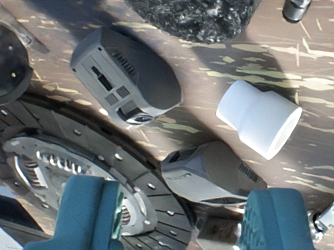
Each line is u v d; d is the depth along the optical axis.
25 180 0.750
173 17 0.360
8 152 0.717
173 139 0.598
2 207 1.031
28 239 1.033
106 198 0.126
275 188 0.138
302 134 0.513
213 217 0.684
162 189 0.648
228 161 0.563
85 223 0.117
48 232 0.937
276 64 0.463
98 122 0.619
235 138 0.556
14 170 0.750
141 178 0.648
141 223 0.718
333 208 0.556
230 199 0.585
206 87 0.517
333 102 0.469
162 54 0.508
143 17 0.370
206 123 0.556
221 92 0.514
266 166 0.569
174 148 0.610
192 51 0.490
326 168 0.535
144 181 0.651
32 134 0.683
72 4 0.506
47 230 0.932
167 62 0.513
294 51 0.445
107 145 0.624
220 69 0.493
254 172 0.581
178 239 0.726
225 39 0.356
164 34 0.488
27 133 0.686
